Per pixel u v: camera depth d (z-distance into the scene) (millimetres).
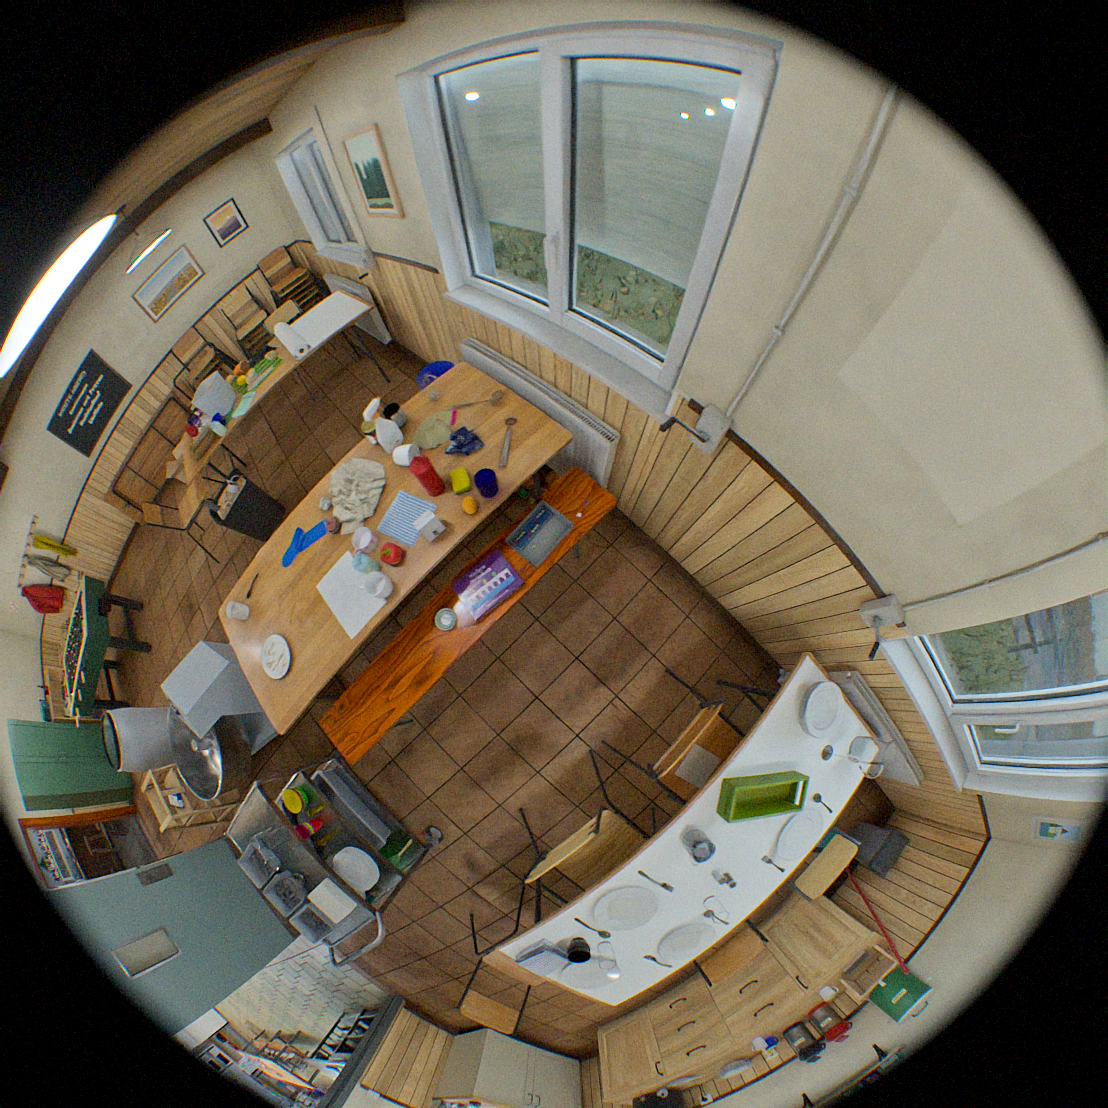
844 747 999
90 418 931
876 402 471
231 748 1284
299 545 1236
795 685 1081
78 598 1077
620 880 923
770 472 905
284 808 1129
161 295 951
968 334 175
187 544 2111
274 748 1704
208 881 819
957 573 483
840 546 845
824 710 1004
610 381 1129
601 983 749
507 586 1446
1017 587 293
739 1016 608
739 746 1042
